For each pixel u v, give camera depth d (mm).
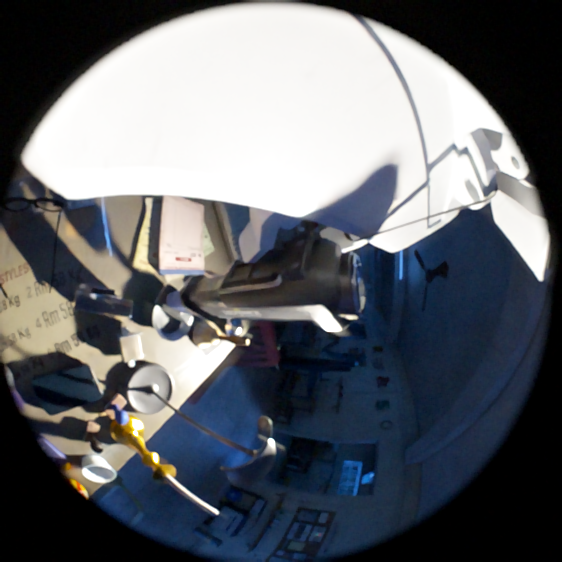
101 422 122
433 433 751
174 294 231
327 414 2543
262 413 2327
